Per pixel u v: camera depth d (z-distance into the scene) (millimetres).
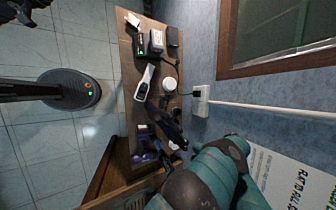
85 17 871
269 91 221
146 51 395
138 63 433
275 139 217
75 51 871
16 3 231
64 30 816
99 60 970
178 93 547
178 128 180
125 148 920
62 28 810
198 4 411
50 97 610
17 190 806
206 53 393
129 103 438
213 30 351
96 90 832
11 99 407
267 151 231
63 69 706
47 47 782
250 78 255
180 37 524
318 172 164
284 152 204
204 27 391
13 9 240
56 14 779
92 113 1005
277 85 207
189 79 523
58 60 825
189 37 491
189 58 507
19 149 781
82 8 852
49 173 898
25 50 726
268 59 260
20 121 764
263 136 238
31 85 501
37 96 526
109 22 966
